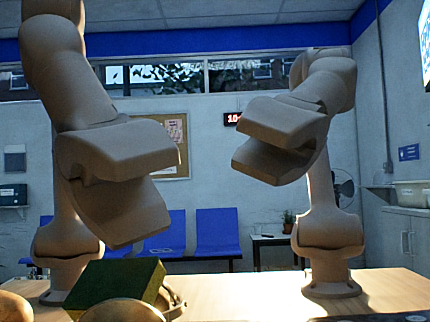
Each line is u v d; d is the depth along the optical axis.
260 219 4.388
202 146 4.450
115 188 0.407
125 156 0.321
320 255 0.699
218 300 0.691
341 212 0.723
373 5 3.801
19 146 4.483
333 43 4.493
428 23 2.418
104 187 0.404
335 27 4.504
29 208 4.443
